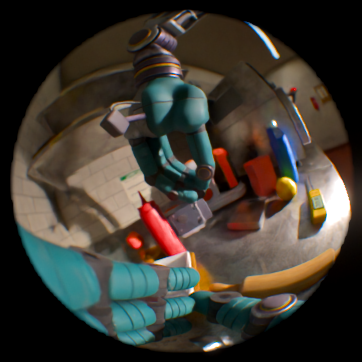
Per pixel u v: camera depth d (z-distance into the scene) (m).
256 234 0.184
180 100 0.118
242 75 0.266
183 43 0.536
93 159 0.433
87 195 0.418
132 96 0.518
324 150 0.825
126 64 0.598
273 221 0.180
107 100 0.421
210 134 0.643
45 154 0.136
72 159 0.300
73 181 0.386
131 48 0.058
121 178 0.505
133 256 0.326
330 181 0.076
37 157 0.104
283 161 0.232
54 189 0.310
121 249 0.420
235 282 0.105
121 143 0.482
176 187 0.214
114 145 0.457
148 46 0.061
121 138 0.441
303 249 0.064
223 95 0.414
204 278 0.144
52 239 0.157
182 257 0.183
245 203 0.302
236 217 0.262
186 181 0.232
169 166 0.237
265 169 0.279
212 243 0.243
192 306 0.051
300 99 0.859
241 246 0.180
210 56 0.861
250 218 0.220
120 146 0.503
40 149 0.119
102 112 0.240
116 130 0.081
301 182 0.200
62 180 0.324
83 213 0.390
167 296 0.106
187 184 0.231
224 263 0.160
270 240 0.142
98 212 0.431
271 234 0.153
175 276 0.064
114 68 0.536
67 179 0.367
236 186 0.414
